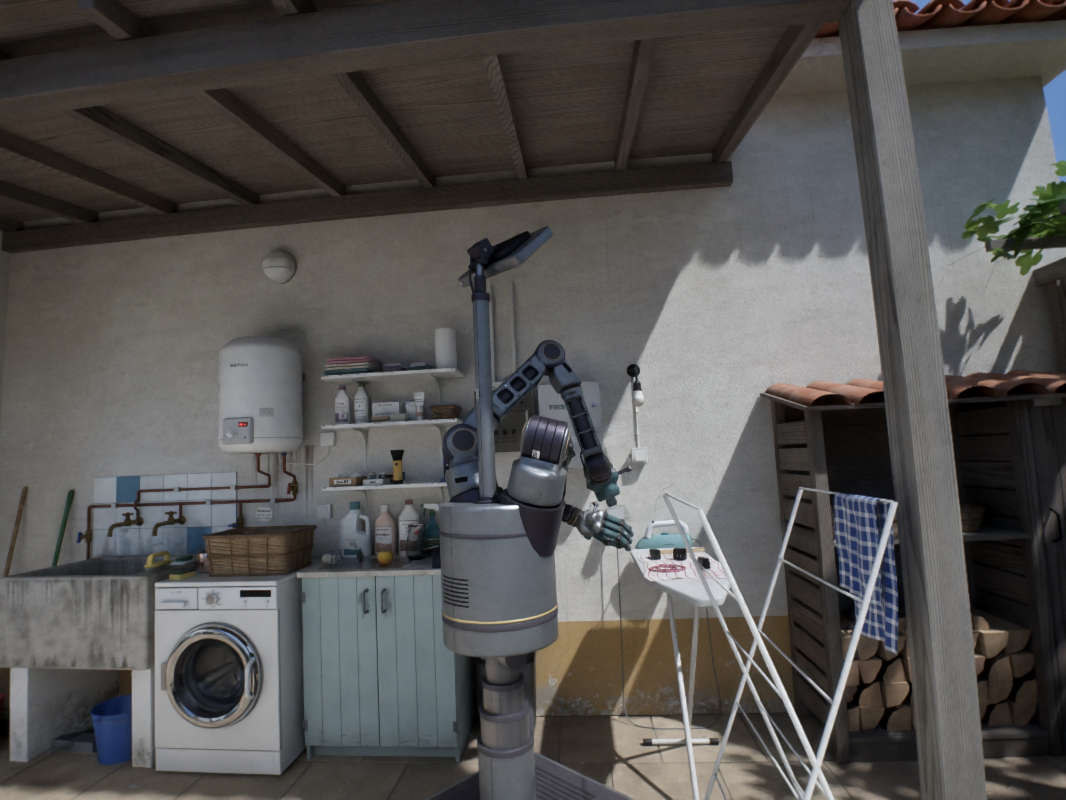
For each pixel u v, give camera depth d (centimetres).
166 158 250.2
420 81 214.8
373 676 248.4
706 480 287.8
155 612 246.2
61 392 327.2
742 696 276.1
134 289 329.0
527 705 163.5
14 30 165.8
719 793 211.0
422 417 284.1
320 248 320.1
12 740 252.1
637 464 291.9
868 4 142.2
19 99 165.7
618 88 229.1
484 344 170.3
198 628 240.3
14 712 253.3
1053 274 269.8
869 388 239.0
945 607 126.8
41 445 325.1
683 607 282.9
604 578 287.9
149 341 324.8
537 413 299.3
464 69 208.4
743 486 285.8
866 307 288.6
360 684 248.6
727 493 286.2
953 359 282.0
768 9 146.8
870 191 142.2
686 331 296.1
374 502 302.9
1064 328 269.3
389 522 289.8
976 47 268.9
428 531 287.0
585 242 305.9
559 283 305.0
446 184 316.7
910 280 134.5
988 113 292.1
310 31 157.1
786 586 277.6
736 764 230.4
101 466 320.1
